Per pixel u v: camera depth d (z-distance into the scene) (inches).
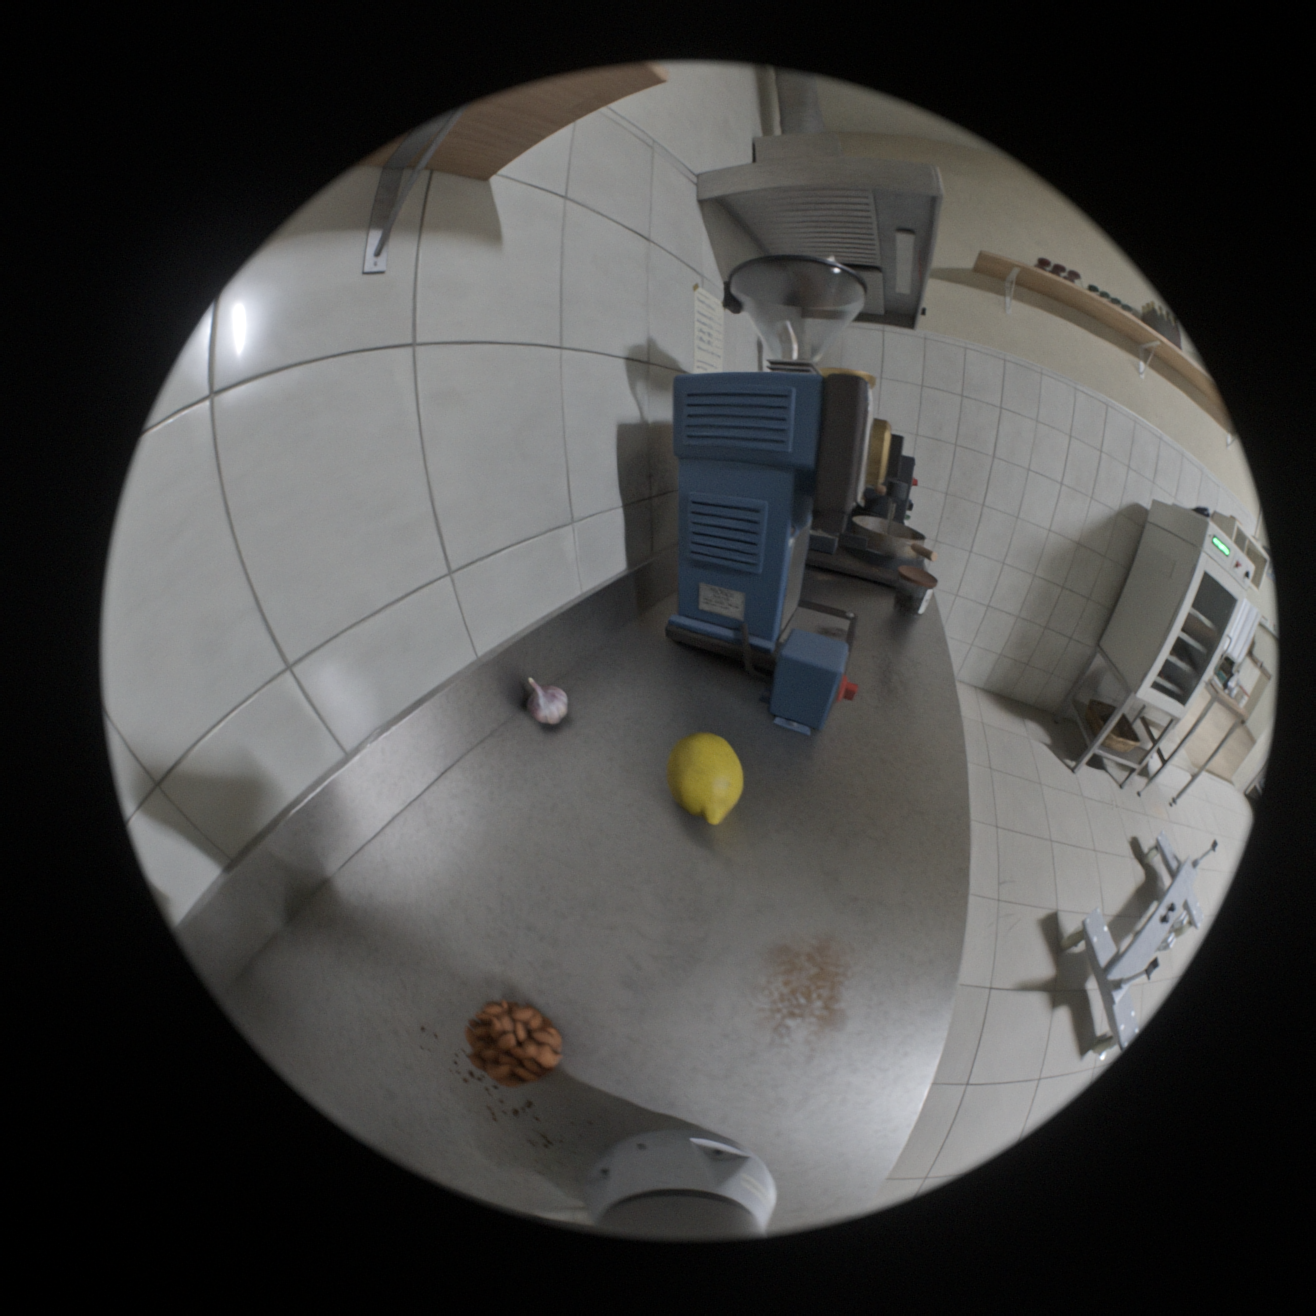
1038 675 56.99
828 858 11.68
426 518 11.31
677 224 14.03
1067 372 26.15
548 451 15.58
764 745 16.64
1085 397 26.28
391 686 11.72
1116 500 31.26
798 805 13.80
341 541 8.36
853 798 13.89
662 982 8.11
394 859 10.14
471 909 9.33
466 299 8.01
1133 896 17.76
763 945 9.12
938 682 20.37
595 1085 4.94
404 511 10.33
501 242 7.29
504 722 17.43
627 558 24.63
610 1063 5.65
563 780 14.71
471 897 9.72
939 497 54.28
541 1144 2.70
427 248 5.14
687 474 18.03
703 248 17.47
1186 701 20.94
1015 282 21.37
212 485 3.15
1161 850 17.51
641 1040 6.41
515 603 17.07
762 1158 2.72
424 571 11.99
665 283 16.58
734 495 17.45
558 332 12.62
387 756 11.29
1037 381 31.31
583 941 9.09
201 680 3.99
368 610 10.11
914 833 12.06
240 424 3.26
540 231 8.19
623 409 18.98
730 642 21.59
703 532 19.15
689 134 7.78
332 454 6.87
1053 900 25.64
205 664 4.14
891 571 33.69
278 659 6.94
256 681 6.15
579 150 5.38
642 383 19.42
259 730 6.30
